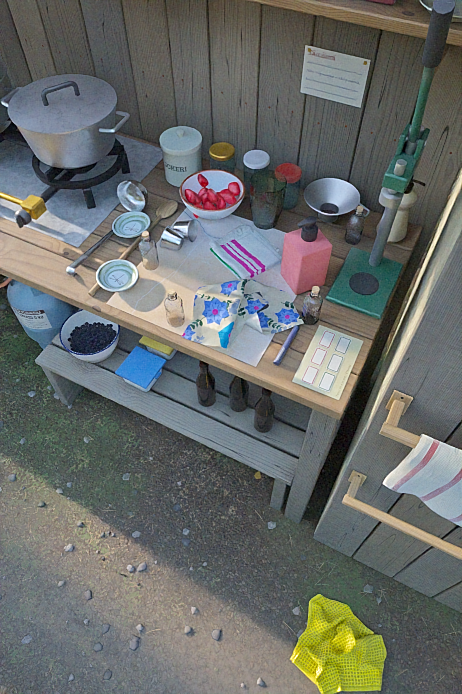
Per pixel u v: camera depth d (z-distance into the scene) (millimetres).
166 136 1325
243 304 1129
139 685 1466
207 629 1546
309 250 1073
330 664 1481
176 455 1865
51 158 1234
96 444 1892
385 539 1379
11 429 1929
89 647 1520
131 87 1428
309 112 1235
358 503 1127
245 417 1616
